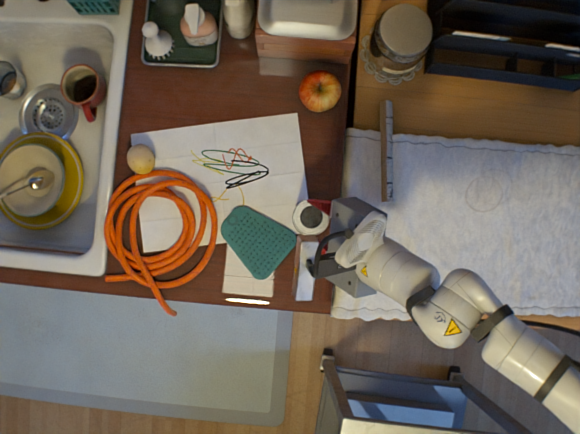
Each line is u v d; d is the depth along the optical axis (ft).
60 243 5.229
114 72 4.682
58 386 7.620
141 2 4.726
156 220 4.692
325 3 4.175
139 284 4.685
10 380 7.620
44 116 5.445
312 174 4.703
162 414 7.640
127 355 7.630
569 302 4.792
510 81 4.789
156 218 4.692
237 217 4.670
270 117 4.708
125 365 7.627
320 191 4.700
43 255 4.666
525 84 4.813
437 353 7.670
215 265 4.689
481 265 4.804
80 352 7.629
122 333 7.635
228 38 4.721
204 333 7.637
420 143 4.808
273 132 4.705
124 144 4.705
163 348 7.632
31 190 5.274
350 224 3.922
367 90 4.847
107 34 4.885
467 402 7.659
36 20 4.703
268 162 4.701
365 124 4.842
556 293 4.797
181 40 4.707
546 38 4.744
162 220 4.692
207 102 4.712
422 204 4.814
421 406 6.711
